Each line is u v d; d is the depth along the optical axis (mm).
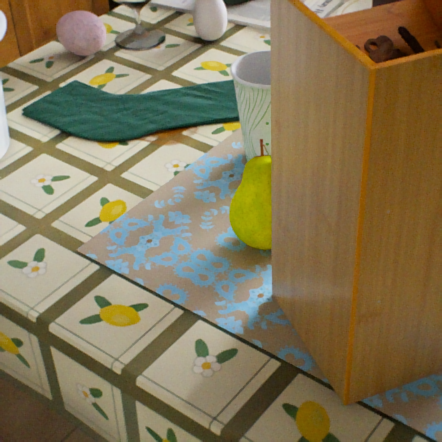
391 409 630
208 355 683
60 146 948
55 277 769
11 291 756
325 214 571
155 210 842
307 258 627
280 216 660
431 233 556
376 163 500
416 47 576
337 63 493
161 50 1129
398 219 536
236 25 1186
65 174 902
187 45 1138
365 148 489
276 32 570
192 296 739
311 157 568
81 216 841
